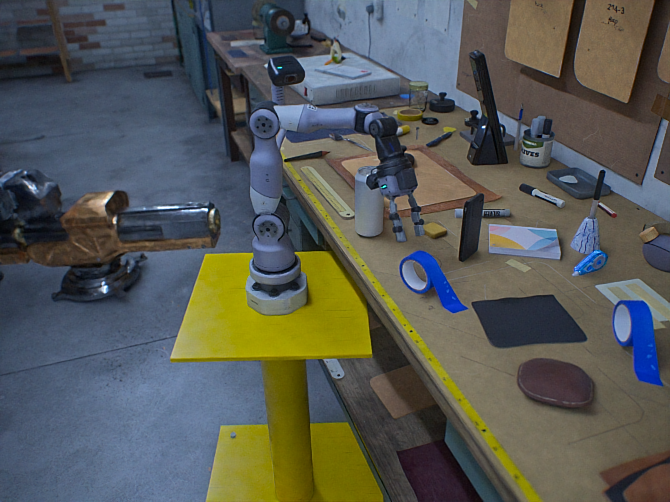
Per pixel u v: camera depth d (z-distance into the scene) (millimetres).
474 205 1183
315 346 1232
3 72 6294
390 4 2636
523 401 895
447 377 944
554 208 1451
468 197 1506
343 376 1830
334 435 1945
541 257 1248
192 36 4682
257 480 1799
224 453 1891
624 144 1486
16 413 2083
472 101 2138
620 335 1011
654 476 753
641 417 862
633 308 964
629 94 1374
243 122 4097
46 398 2144
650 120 1396
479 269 1219
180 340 1260
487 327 1048
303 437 1584
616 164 1524
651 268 1207
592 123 1578
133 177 3896
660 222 1326
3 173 2600
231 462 1860
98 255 2620
